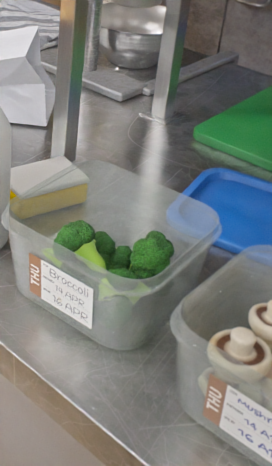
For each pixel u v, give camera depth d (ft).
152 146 3.211
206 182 2.908
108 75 3.821
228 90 3.798
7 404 2.382
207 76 3.969
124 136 3.295
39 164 2.802
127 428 1.826
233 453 1.765
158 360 2.040
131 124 3.409
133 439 1.796
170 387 1.951
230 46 9.483
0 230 2.429
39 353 2.056
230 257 2.482
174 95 3.429
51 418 2.192
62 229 2.205
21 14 4.522
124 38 3.838
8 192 2.409
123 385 1.954
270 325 1.908
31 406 2.263
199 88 3.815
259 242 2.552
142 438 1.800
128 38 3.829
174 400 1.911
